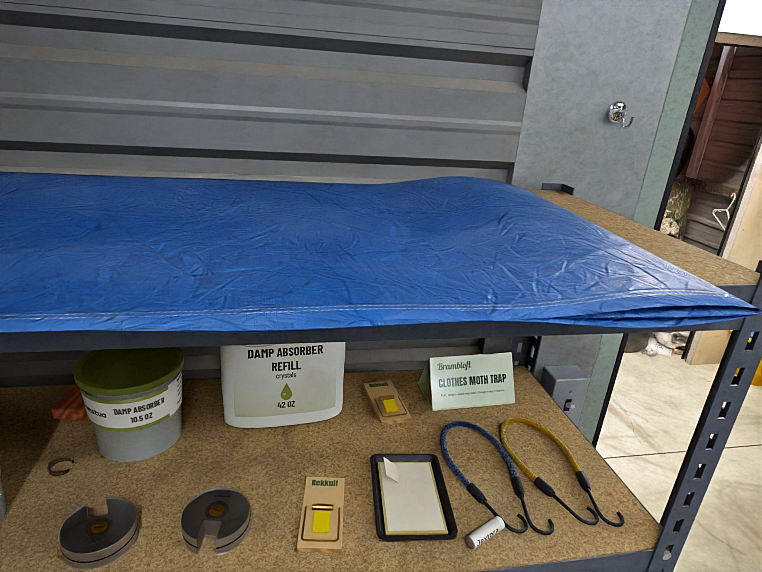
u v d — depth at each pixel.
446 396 0.767
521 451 0.689
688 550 2.119
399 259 0.421
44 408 0.705
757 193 3.151
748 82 3.666
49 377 0.782
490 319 0.323
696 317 0.370
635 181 0.836
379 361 0.882
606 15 0.724
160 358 0.637
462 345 0.923
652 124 0.802
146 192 0.581
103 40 0.640
